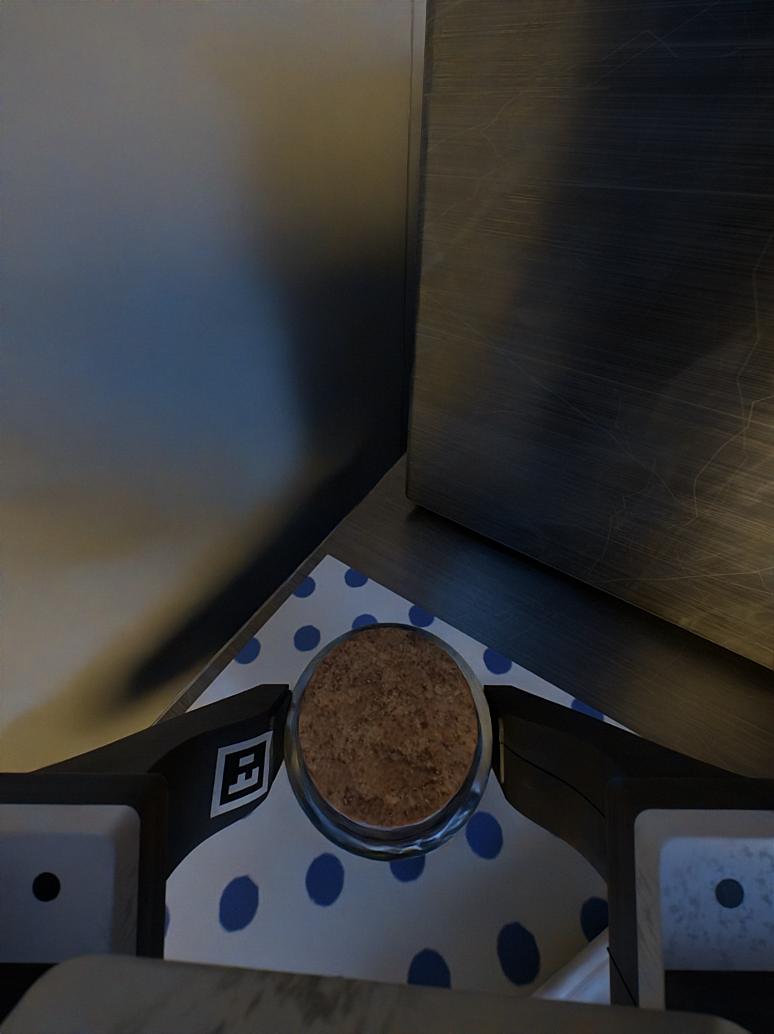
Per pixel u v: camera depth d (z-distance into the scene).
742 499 0.132
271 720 0.095
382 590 0.212
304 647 0.192
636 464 0.145
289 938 0.128
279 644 0.193
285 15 0.185
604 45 0.086
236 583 0.340
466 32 0.097
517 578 0.219
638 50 0.084
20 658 0.207
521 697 0.103
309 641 0.194
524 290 0.127
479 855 0.141
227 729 0.085
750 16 0.074
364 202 0.279
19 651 0.205
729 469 0.128
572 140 0.099
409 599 0.211
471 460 0.190
